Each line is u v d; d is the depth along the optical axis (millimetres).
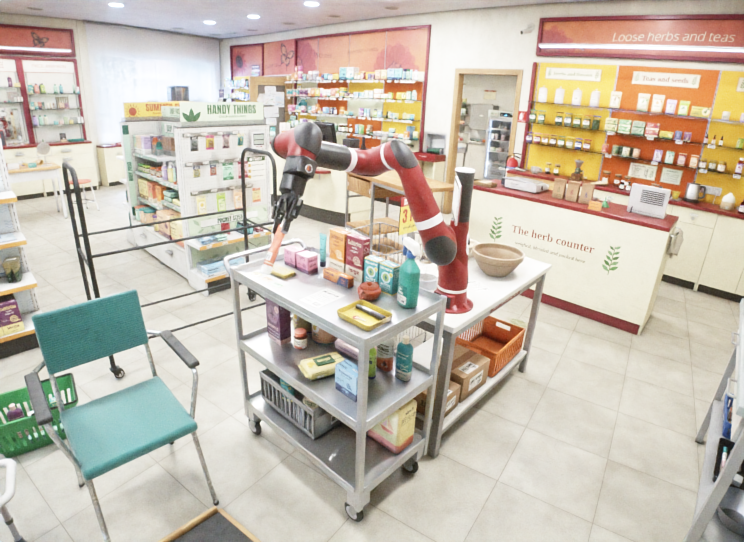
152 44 7906
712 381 2705
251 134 3744
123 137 4198
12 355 2556
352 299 1623
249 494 1777
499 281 2234
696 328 3447
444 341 1822
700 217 4044
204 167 3542
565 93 5042
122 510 1629
